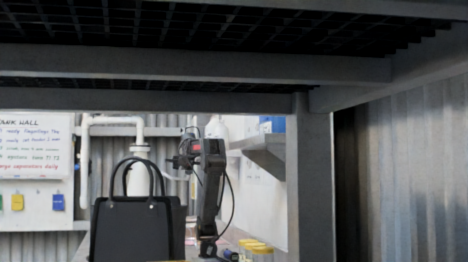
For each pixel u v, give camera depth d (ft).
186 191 14.866
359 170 5.880
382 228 5.335
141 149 12.787
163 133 14.376
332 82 2.872
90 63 2.572
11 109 3.842
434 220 4.450
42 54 2.529
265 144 5.468
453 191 4.197
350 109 6.209
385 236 5.272
